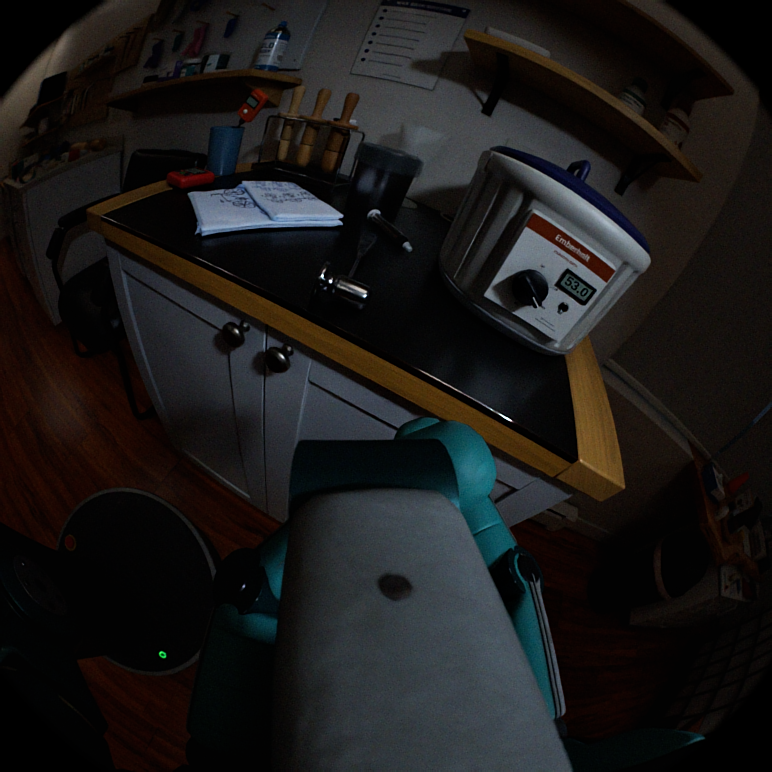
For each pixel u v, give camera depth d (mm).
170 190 348
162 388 554
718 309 492
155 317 386
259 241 298
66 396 825
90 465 739
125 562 470
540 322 268
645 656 754
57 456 674
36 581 63
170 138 667
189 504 843
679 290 545
